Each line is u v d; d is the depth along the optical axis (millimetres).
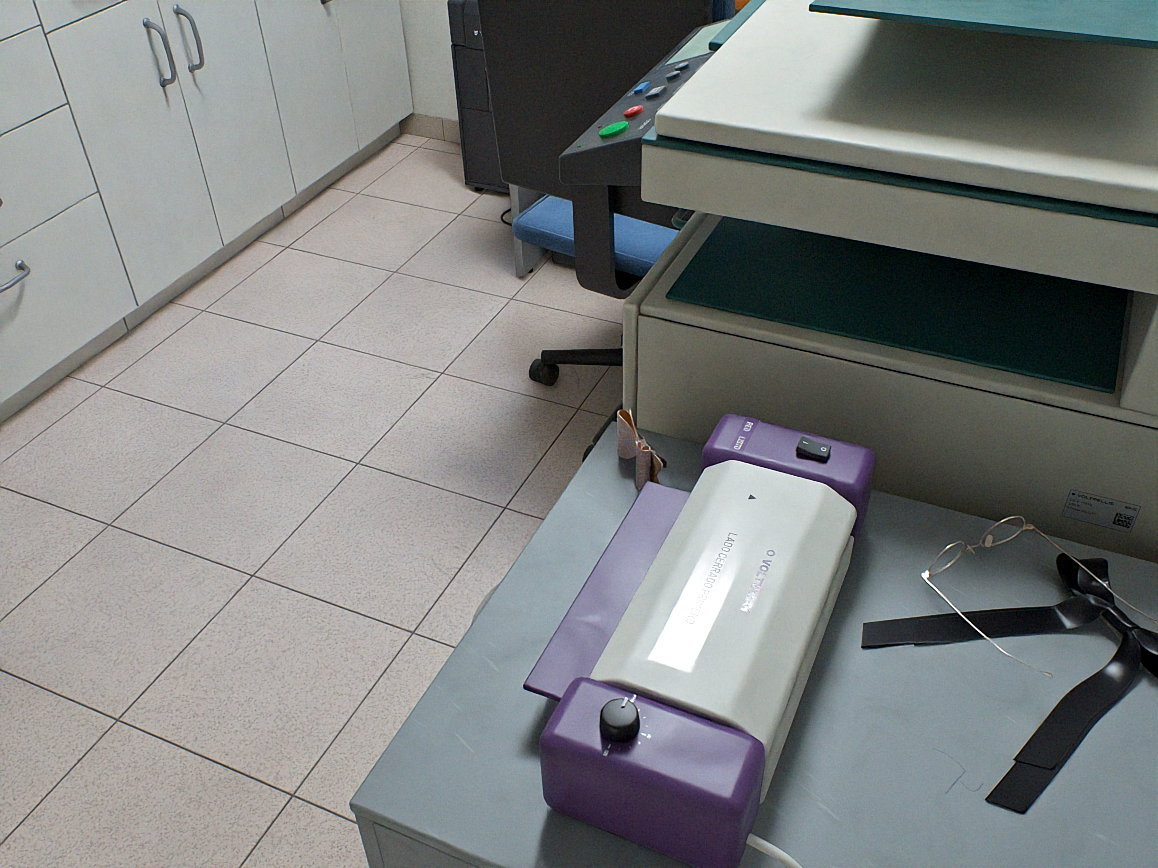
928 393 1000
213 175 2595
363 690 1723
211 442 2220
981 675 831
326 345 2485
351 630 1820
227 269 2763
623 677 729
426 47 3181
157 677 1757
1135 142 882
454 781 771
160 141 2418
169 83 2370
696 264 1131
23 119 2091
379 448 2192
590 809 713
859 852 722
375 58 3072
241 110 2628
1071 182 842
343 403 2312
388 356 2445
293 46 2743
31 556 1977
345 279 2712
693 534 834
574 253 1927
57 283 2257
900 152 885
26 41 2057
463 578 1906
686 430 1152
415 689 1722
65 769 1626
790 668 749
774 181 941
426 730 805
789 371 1051
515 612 892
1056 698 814
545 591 909
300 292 2668
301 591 1892
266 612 1857
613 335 2488
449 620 1832
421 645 1791
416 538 1987
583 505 990
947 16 889
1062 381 961
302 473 2138
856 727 797
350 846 1516
